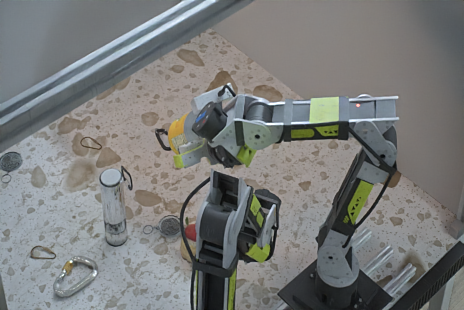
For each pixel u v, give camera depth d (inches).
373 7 82.53
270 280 78.85
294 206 85.13
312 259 80.61
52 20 92.34
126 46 40.91
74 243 81.45
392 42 82.36
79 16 94.79
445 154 82.61
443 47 77.72
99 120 93.21
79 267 79.51
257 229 66.18
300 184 87.19
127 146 90.54
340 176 88.06
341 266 72.47
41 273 78.96
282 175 88.02
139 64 41.00
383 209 85.05
